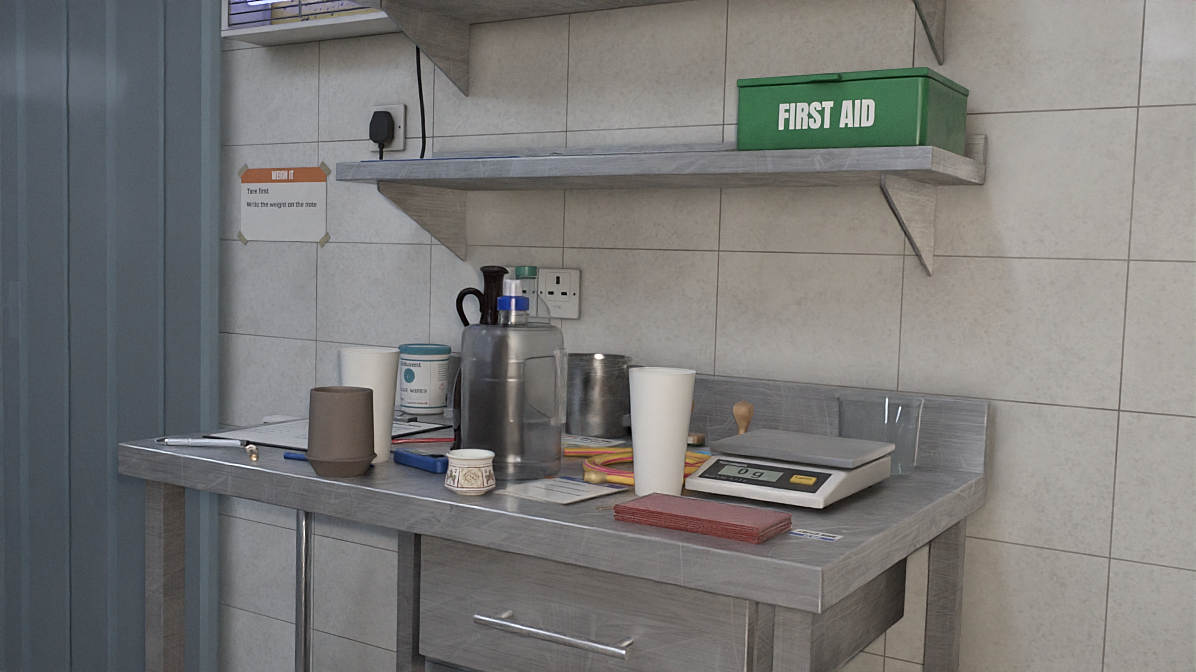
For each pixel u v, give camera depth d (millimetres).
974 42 1594
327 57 2259
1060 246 1546
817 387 1701
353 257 2247
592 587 1250
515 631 1255
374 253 2217
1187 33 1452
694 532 1182
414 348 1977
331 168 2268
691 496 1367
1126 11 1489
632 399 1355
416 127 2145
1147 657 1512
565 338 1986
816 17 1715
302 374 2339
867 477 1403
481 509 1275
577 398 1790
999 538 1607
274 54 2339
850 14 1687
